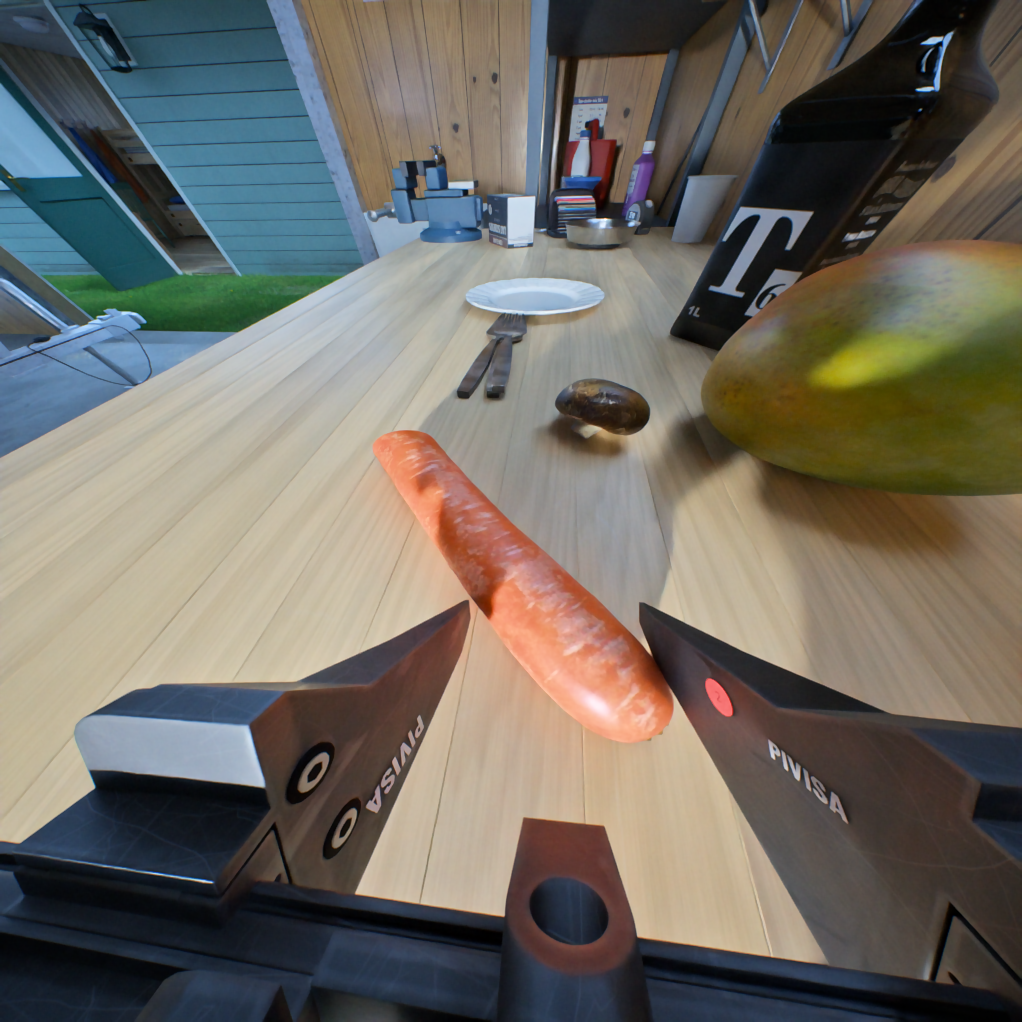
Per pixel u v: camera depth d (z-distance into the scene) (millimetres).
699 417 220
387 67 1270
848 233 206
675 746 98
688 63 1003
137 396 256
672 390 247
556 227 735
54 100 4629
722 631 121
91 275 4059
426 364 287
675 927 75
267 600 133
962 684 108
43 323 2556
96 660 118
